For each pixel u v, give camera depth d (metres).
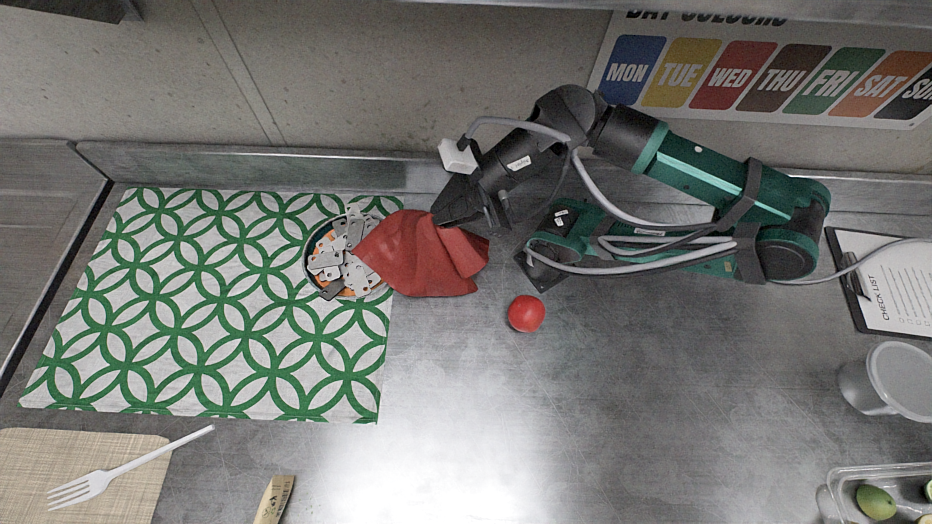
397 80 0.587
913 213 0.789
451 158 0.420
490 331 0.667
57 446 0.572
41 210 0.770
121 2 0.485
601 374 0.637
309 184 0.779
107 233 0.739
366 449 0.581
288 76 0.587
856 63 0.527
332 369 0.632
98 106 0.648
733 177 0.377
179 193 0.784
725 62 0.536
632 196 0.777
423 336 0.661
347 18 0.506
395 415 0.603
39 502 0.539
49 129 0.699
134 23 0.518
